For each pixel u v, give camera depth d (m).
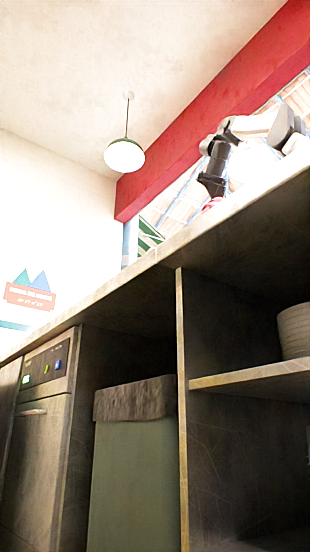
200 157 2.405
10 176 2.617
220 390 0.591
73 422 0.901
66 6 1.945
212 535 0.511
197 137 2.294
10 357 1.447
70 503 0.825
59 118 2.648
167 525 0.571
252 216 0.533
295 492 0.648
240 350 0.703
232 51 2.171
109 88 2.417
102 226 2.981
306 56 1.752
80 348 0.989
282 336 0.564
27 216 2.579
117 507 0.689
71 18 2.004
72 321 1.005
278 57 1.832
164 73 2.312
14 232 2.469
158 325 1.032
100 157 3.015
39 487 0.914
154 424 0.666
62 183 2.892
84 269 2.710
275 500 0.611
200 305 0.680
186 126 2.461
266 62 1.905
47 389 1.062
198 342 0.640
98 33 2.081
